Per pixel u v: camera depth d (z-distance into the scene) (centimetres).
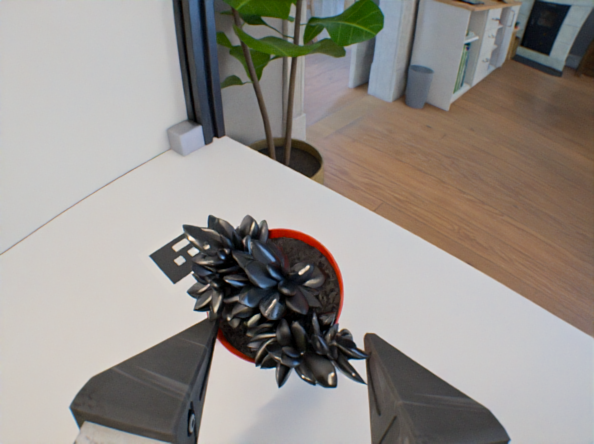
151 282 32.6
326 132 204.1
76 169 39.0
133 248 35.7
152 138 46.6
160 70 42.1
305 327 12.7
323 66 290.6
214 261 11.7
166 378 8.0
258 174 45.4
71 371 24.9
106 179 43.5
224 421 23.3
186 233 12.1
